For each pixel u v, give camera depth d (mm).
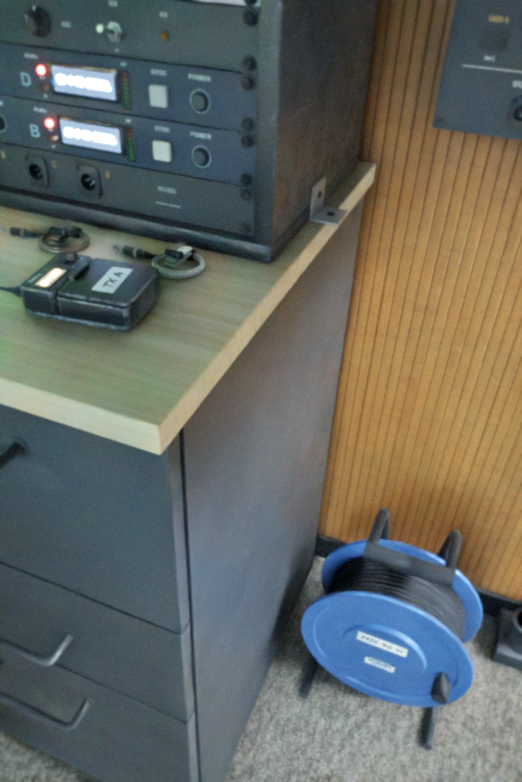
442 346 932
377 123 791
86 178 615
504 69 655
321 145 622
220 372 471
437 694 904
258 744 1010
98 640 648
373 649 958
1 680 831
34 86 571
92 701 748
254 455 642
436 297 892
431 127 713
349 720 1044
